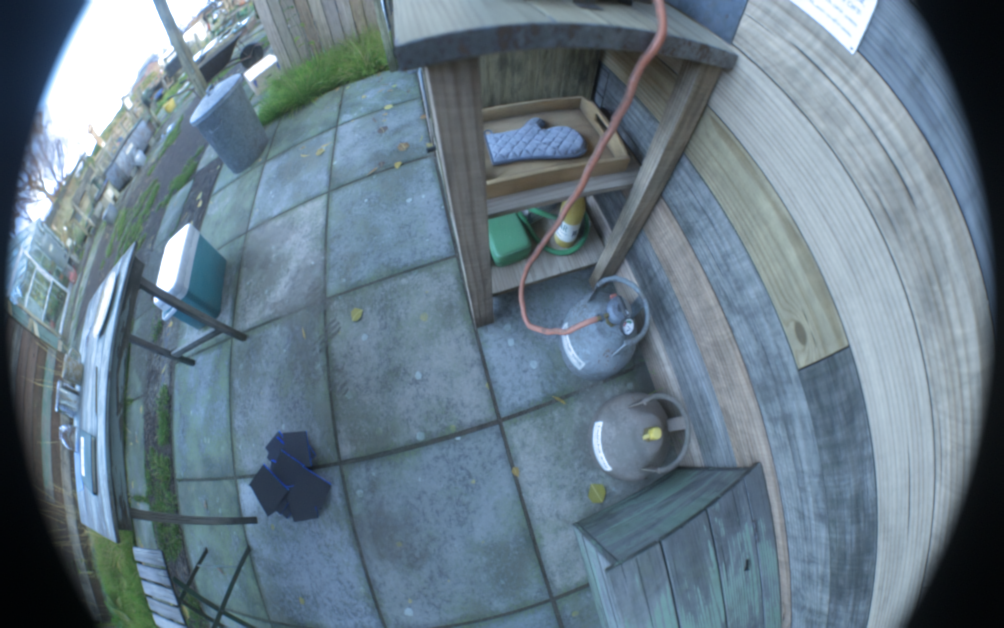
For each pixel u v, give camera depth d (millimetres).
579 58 684
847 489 213
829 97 178
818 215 274
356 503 818
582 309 836
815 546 257
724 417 598
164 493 682
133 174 1991
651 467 638
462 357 1016
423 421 933
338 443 895
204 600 342
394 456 886
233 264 1185
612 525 634
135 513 229
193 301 894
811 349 331
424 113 1557
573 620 667
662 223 715
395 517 809
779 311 402
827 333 292
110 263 1321
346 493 831
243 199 1371
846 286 242
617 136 665
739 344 527
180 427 839
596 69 725
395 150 1426
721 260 539
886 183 128
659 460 674
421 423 930
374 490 839
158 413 845
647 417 684
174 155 1874
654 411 702
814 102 210
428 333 1048
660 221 721
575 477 863
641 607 372
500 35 266
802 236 320
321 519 784
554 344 1032
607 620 537
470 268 712
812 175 265
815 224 285
